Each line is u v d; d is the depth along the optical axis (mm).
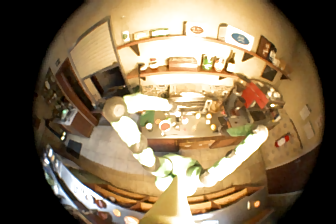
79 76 646
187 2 298
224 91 1165
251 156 1446
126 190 1066
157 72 730
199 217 383
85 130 1550
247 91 971
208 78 1010
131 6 257
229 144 1505
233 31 389
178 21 475
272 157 1023
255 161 1343
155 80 1015
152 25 487
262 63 690
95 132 1837
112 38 468
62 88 619
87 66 603
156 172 433
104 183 919
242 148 315
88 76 723
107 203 361
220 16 381
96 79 1860
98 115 2260
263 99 689
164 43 659
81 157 1243
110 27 358
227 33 417
